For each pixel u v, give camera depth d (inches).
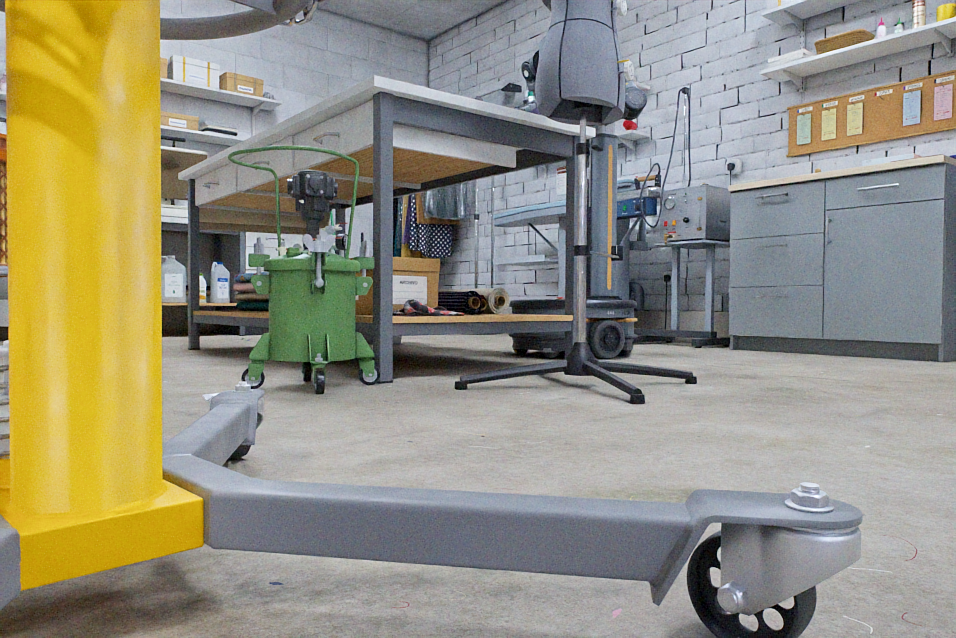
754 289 142.06
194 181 138.31
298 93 233.15
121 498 19.34
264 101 216.55
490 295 108.63
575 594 22.42
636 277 189.52
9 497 20.37
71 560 17.98
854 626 20.27
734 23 165.98
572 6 74.78
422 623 20.32
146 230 19.96
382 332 81.46
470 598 22.07
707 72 171.83
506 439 48.14
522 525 18.44
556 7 76.15
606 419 56.78
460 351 138.04
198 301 139.29
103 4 18.76
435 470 39.05
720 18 168.83
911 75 136.46
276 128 100.55
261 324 110.70
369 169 101.85
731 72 166.73
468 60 246.45
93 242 18.74
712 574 24.14
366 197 149.20
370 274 92.00
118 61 19.06
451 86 254.37
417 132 86.21
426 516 18.92
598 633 19.76
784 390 76.93
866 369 103.12
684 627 20.16
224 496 20.04
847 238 127.70
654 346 158.23
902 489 35.50
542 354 130.86
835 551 16.74
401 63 258.22
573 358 78.73
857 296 126.44
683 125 177.39
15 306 18.77
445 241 244.08
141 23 19.68
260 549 19.86
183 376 88.36
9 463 21.36
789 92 155.71
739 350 145.57
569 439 48.26
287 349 73.37
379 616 20.77
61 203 18.43
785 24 155.30
